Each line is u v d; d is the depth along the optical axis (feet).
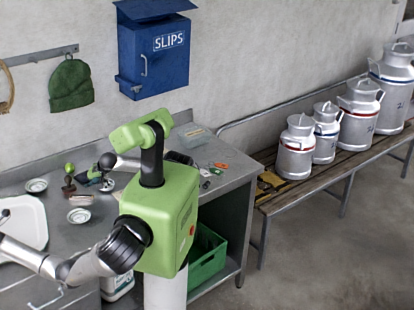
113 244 4.551
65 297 6.666
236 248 9.554
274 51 10.375
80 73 7.327
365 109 11.164
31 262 5.670
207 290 9.102
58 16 6.963
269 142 11.657
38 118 7.429
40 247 6.416
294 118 10.346
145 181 5.070
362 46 12.563
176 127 9.331
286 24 10.262
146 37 7.527
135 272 9.325
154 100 8.778
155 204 4.875
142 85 7.865
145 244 4.821
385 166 13.979
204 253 9.799
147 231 4.858
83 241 6.635
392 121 12.220
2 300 5.985
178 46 8.012
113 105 8.237
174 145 8.794
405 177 13.542
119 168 6.831
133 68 7.657
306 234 11.372
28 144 7.504
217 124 10.165
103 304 8.657
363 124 11.306
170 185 5.150
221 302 9.574
